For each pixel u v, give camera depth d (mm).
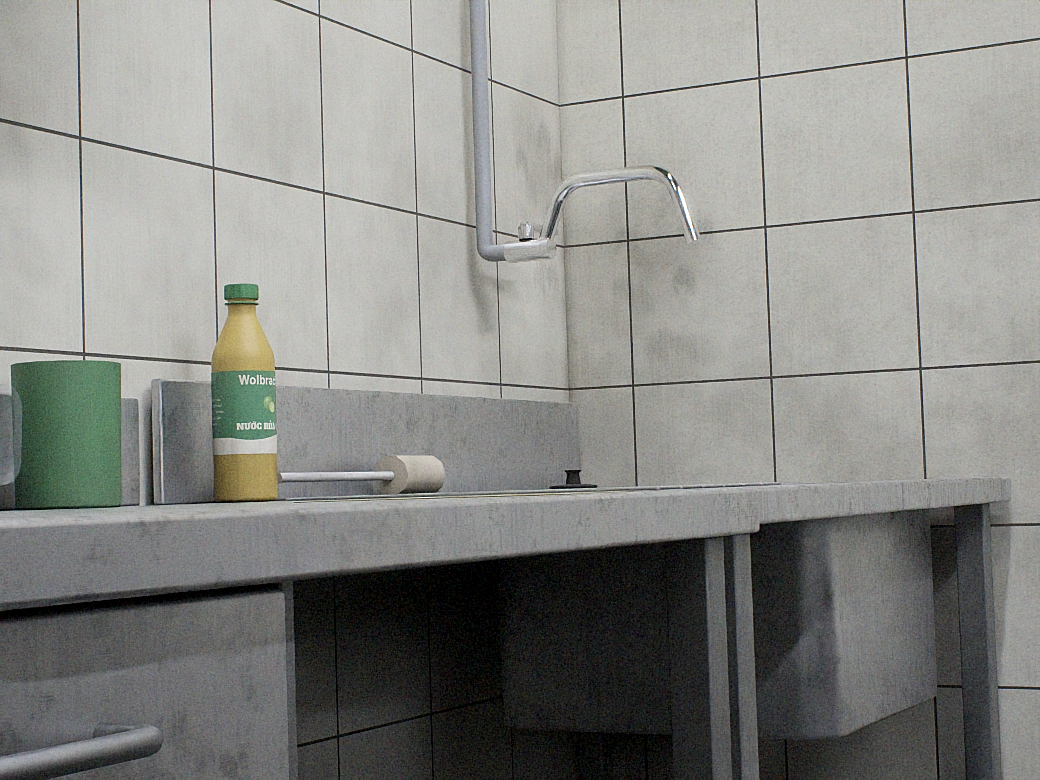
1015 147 2282
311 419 1958
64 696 767
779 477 2411
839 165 2388
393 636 2121
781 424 2413
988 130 2298
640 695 1962
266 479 1741
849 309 2375
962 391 2302
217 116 1878
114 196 1729
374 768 2070
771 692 1894
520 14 2493
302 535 874
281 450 1906
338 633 2021
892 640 2049
